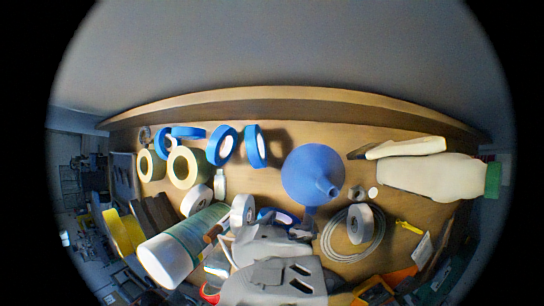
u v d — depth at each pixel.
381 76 0.117
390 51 0.077
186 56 0.098
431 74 0.077
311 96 0.149
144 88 0.135
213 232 0.142
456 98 0.084
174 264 0.080
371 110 0.158
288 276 0.062
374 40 0.072
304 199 0.214
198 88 0.171
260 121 0.255
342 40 0.082
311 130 0.247
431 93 0.109
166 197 0.262
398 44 0.065
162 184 0.270
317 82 0.158
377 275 0.197
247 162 0.253
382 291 0.169
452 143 0.208
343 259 0.221
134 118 0.194
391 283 0.198
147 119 0.216
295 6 0.057
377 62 0.097
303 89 0.151
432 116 0.132
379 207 0.227
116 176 0.286
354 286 0.215
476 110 0.068
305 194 0.200
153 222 0.192
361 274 0.217
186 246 0.110
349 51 0.093
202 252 0.127
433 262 0.156
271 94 0.153
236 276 0.061
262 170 0.250
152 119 0.221
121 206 0.292
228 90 0.158
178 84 0.150
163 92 0.164
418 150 0.085
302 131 0.248
